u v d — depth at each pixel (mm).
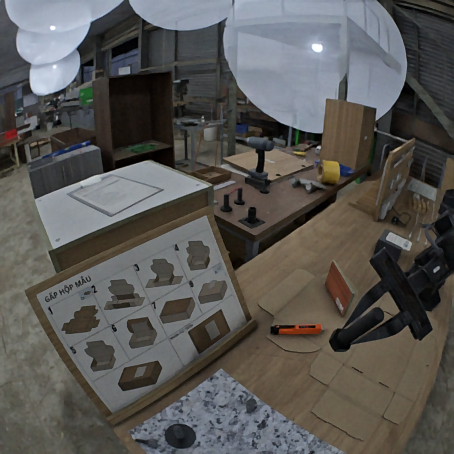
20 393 966
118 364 467
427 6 1754
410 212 1319
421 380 476
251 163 1674
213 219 652
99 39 8896
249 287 834
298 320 713
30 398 967
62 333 407
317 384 536
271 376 566
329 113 1724
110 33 8243
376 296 311
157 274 549
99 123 2608
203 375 569
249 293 812
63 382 1141
